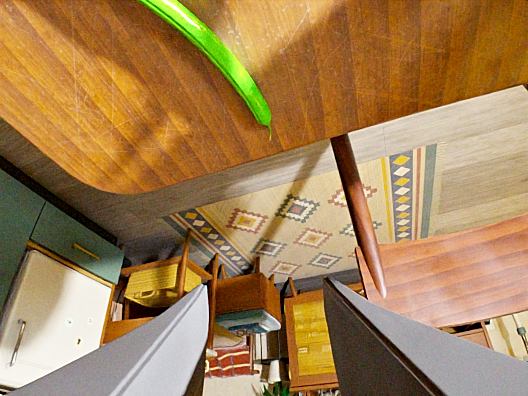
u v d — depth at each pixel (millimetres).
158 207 1483
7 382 882
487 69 145
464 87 154
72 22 119
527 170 1376
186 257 1533
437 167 1337
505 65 143
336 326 85
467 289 381
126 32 125
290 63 141
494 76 148
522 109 1082
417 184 1421
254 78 147
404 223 1696
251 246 1828
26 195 1164
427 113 1096
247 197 1443
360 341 67
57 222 1279
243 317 1725
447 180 1414
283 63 141
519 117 1113
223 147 182
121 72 140
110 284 1501
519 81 150
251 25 127
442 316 371
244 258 1951
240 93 143
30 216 1161
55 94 146
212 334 1581
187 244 1575
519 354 1741
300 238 1777
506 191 1507
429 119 1118
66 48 128
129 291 1592
